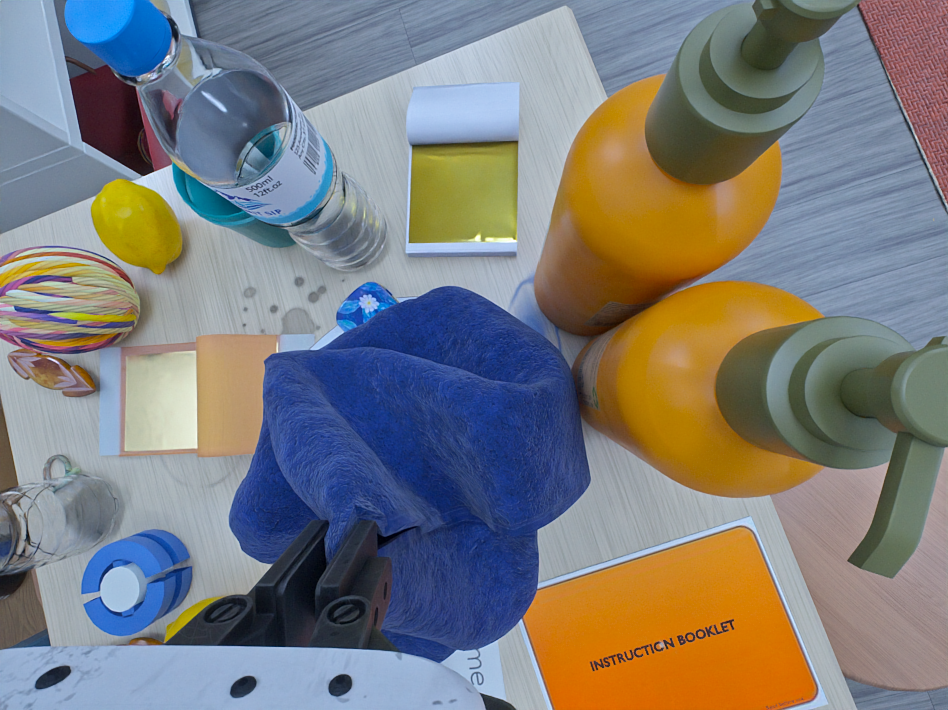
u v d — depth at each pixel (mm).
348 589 115
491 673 294
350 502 146
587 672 287
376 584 120
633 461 297
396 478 229
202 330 340
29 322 277
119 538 333
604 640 288
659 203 135
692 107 104
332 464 163
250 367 312
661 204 135
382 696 62
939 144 782
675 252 142
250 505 207
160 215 313
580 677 287
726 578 283
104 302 299
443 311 282
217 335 307
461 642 224
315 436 180
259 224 288
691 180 126
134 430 336
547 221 318
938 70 793
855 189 795
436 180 319
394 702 61
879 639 468
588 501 298
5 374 356
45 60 533
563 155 321
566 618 291
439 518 228
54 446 346
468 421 204
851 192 795
